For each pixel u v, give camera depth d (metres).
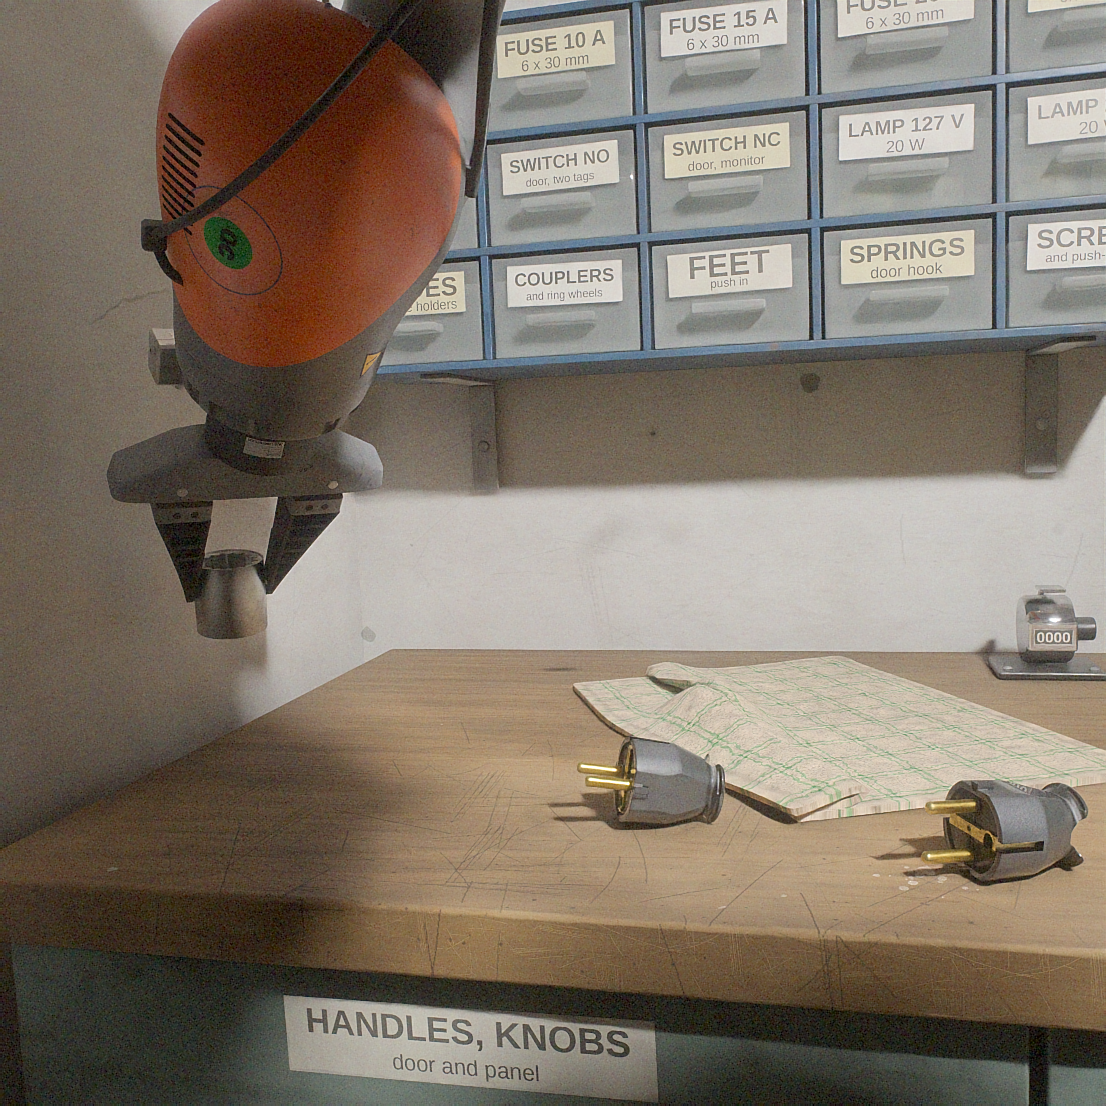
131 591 0.704
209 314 0.486
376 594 1.052
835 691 0.785
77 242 0.657
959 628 0.929
